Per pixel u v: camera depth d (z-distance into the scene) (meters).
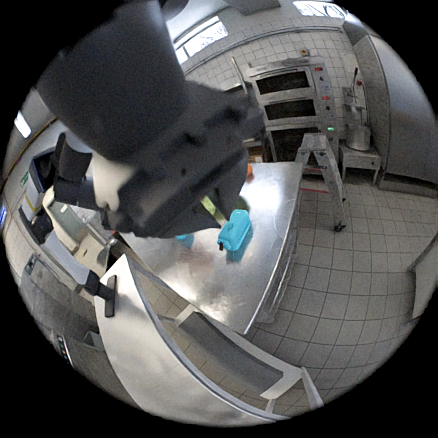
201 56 1.452
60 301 0.369
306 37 0.639
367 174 1.295
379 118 0.692
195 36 1.208
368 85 0.598
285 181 0.450
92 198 0.157
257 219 0.369
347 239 0.912
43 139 0.660
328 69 0.876
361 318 0.382
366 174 1.305
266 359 0.414
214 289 0.256
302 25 0.482
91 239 3.094
